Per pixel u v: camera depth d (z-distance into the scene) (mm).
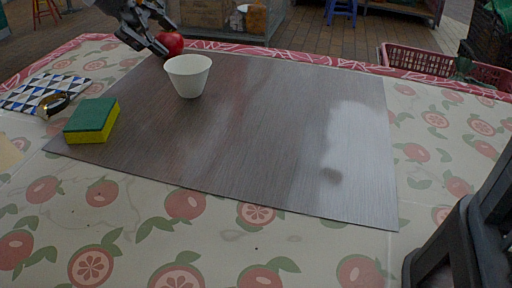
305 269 275
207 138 415
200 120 446
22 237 283
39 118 449
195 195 341
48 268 260
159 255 282
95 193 337
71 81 536
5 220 297
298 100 494
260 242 297
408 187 354
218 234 303
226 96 498
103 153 387
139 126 433
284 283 264
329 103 490
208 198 338
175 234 301
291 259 283
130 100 487
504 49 1256
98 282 255
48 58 628
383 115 469
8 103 479
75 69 582
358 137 425
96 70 576
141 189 345
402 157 396
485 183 190
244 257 284
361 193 345
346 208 329
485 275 157
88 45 681
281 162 383
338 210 327
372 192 347
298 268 276
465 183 359
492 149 414
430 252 233
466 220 199
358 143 414
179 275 267
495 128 457
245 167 375
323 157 391
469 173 373
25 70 585
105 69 578
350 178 364
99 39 705
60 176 354
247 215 322
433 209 328
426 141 424
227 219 317
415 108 492
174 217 317
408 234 303
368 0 3705
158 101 484
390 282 262
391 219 317
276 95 504
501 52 1274
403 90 538
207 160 383
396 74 584
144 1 534
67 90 510
